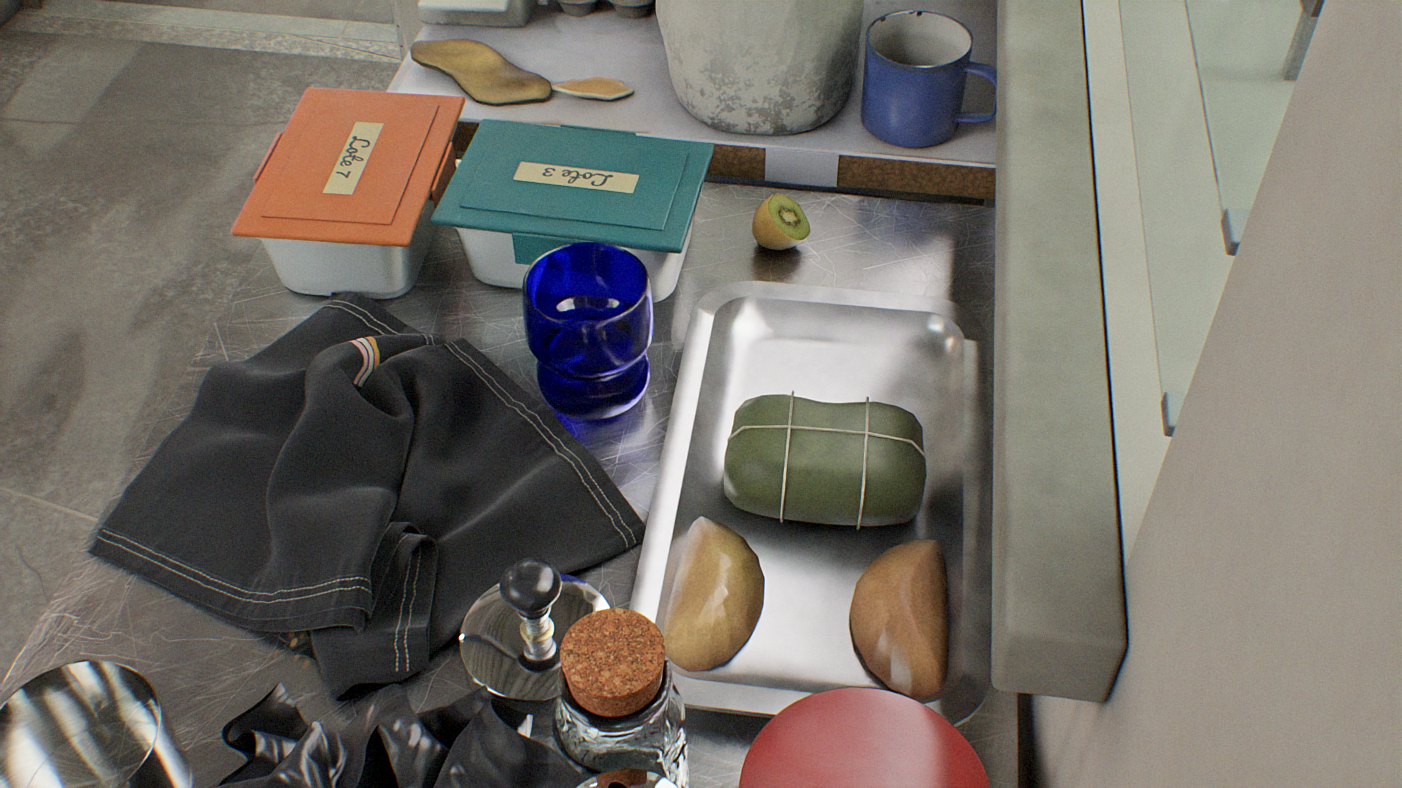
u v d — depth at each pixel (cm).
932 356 98.9
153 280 237.3
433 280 105.8
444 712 74.1
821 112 114.3
